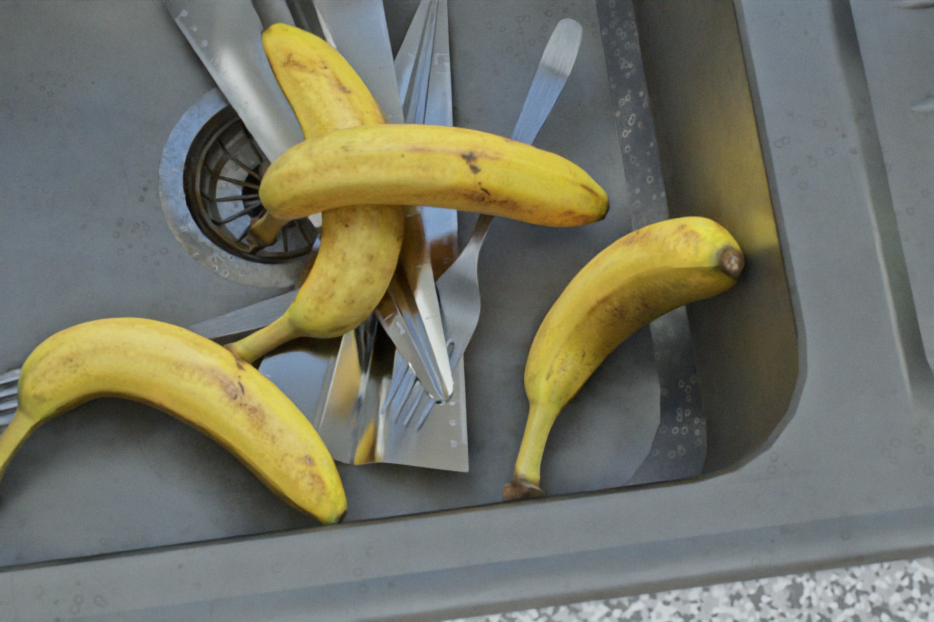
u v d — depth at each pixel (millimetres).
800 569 685
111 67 942
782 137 737
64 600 678
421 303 882
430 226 906
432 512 693
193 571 682
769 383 758
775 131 738
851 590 685
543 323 879
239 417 839
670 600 683
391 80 914
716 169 812
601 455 882
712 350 853
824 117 740
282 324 875
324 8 931
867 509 692
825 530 688
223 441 843
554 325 867
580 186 862
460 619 680
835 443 699
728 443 827
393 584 680
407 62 940
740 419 808
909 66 754
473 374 894
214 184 945
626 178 920
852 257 722
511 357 897
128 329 851
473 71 943
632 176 917
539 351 871
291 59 897
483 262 912
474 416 888
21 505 872
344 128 843
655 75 911
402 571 683
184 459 880
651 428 883
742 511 691
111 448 881
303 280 899
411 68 939
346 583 681
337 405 880
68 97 936
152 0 952
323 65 891
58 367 849
